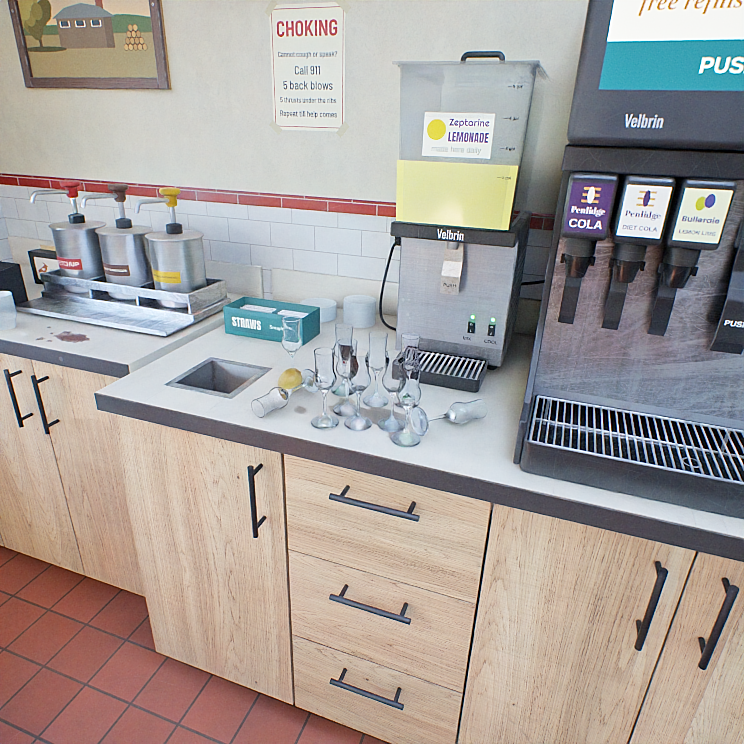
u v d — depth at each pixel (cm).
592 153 73.4
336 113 147.6
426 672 113.1
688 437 96.1
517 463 91.4
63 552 169.3
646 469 82.0
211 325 152.9
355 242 160.1
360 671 120.3
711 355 90.1
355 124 147.2
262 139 157.8
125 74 163.9
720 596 83.8
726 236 83.0
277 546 114.0
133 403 108.5
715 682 90.0
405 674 115.6
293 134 154.1
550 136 132.4
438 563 100.7
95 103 172.2
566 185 85.0
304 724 140.3
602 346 95.6
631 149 71.7
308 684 128.7
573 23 122.3
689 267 77.4
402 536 101.2
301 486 105.1
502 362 126.7
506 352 138.4
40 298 164.4
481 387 119.0
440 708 115.9
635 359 94.6
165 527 124.5
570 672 99.8
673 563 84.4
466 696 111.7
